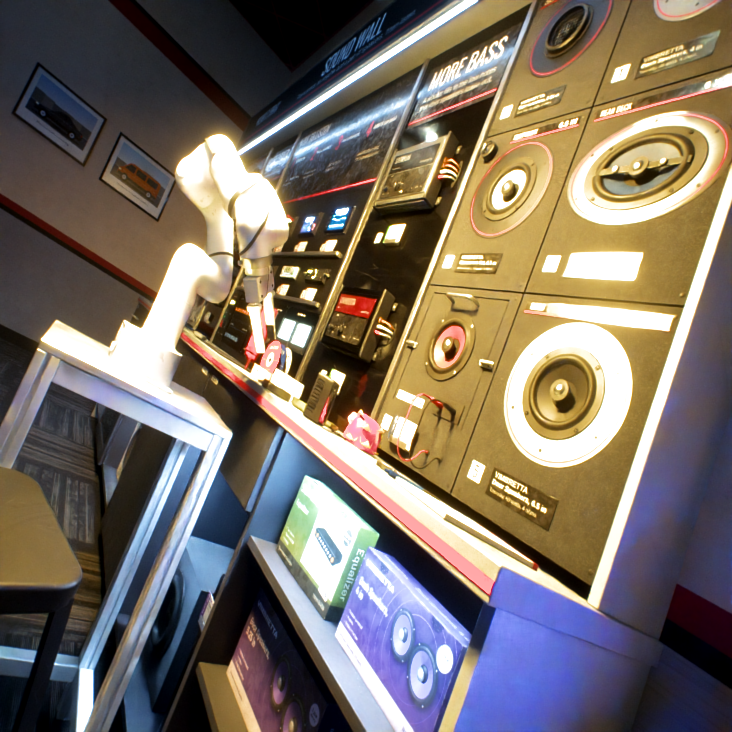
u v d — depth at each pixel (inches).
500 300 41.79
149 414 34.92
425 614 25.61
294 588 34.12
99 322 176.04
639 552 28.23
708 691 30.41
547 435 33.22
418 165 58.11
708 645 31.22
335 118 97.37
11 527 20.97
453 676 23.04
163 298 38.80
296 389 53.25
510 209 44.94
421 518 22.92
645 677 32.45
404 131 69.59
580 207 38.50
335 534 34.13
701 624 31.89
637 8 41.79
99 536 79.36
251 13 185.51
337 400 56.79
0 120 150.50
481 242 46.68
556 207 40.62
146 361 37.50
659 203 33.13
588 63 44.12
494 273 43.53
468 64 61.90
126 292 179.93
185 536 37.80
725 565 32.04
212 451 38.08
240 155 149.82
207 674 37.23
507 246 43.58
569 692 25.34
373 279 60.71
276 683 33.66
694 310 27.67
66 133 160.81
